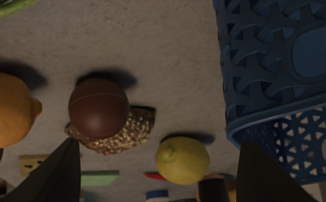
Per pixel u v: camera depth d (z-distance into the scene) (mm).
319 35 367
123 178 842
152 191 977
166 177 609
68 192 89
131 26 338
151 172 815
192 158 582
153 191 976
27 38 341
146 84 442
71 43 354
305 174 485
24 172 702
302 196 70
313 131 484
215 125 586
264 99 261
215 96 489
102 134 403
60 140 588
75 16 319
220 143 671
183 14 329
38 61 378
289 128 498
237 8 318
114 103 390
